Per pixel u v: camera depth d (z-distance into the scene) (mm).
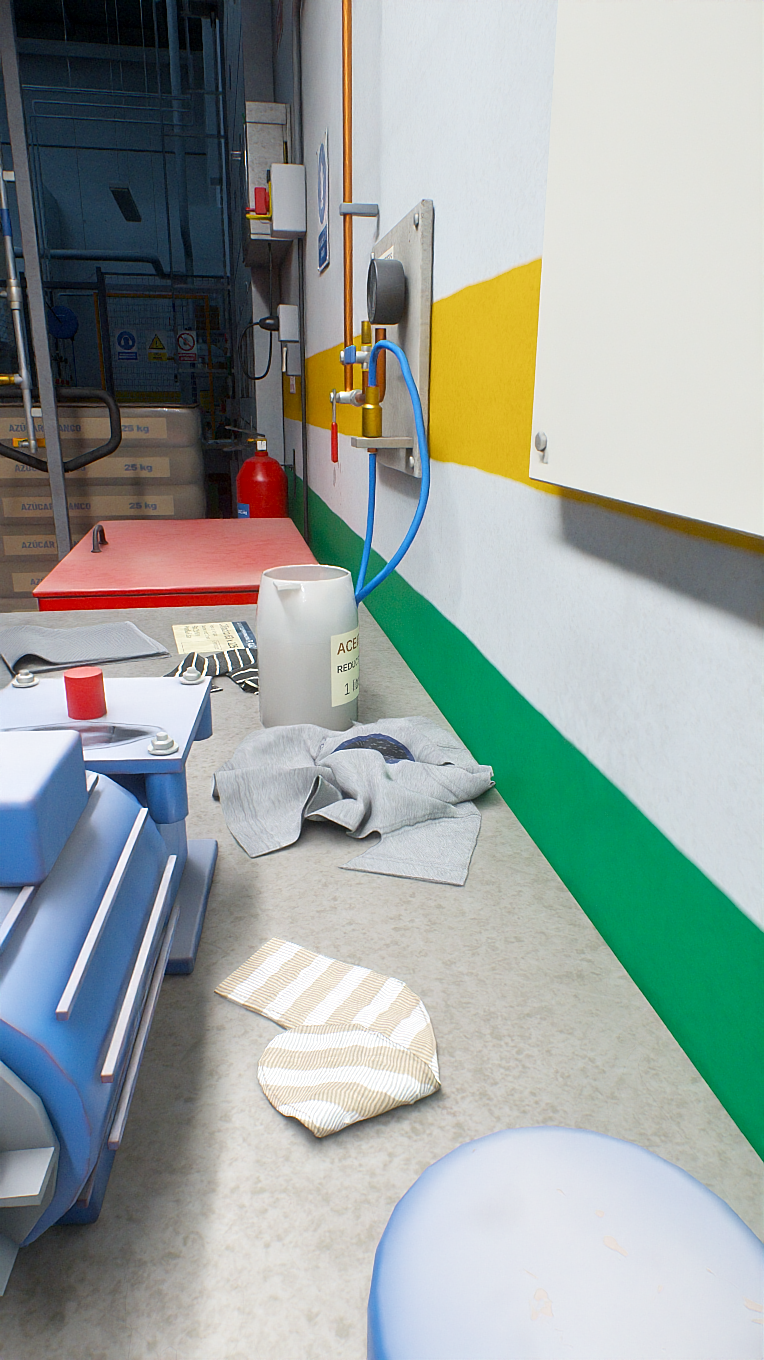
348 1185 356
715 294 338
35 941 297
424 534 937
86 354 11630
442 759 710
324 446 1783
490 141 655
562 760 576
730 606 374
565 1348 236
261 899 558
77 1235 334
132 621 1248
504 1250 263
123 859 365
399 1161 367
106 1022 306
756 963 369
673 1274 256
